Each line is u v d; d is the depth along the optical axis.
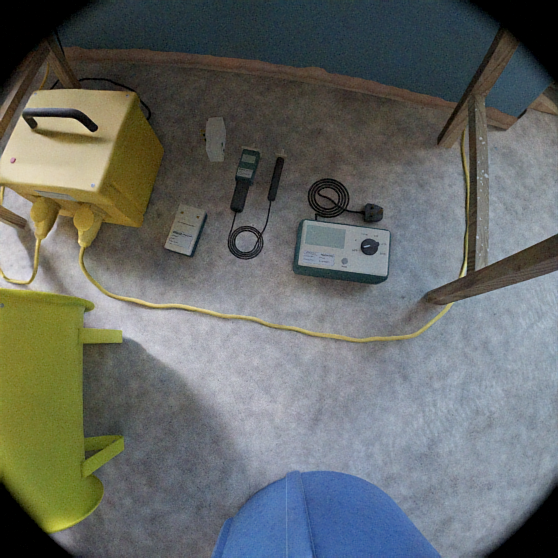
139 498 0.678
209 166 0.834
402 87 0.834
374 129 0.864
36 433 0.423
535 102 0.866
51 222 0.680
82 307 0.581
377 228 0.732
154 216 0.806
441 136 0.828
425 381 0.740
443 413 0.726
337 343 0.754
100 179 0.572
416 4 0.578
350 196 0.824
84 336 0.562
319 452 0.707
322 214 0.810
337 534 0.423
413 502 0.686
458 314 0.771
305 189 0.826
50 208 0.673
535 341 0.761
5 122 0.624
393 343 0.756
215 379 0.734
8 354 0.411
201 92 0.879
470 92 0.645
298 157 0.843
